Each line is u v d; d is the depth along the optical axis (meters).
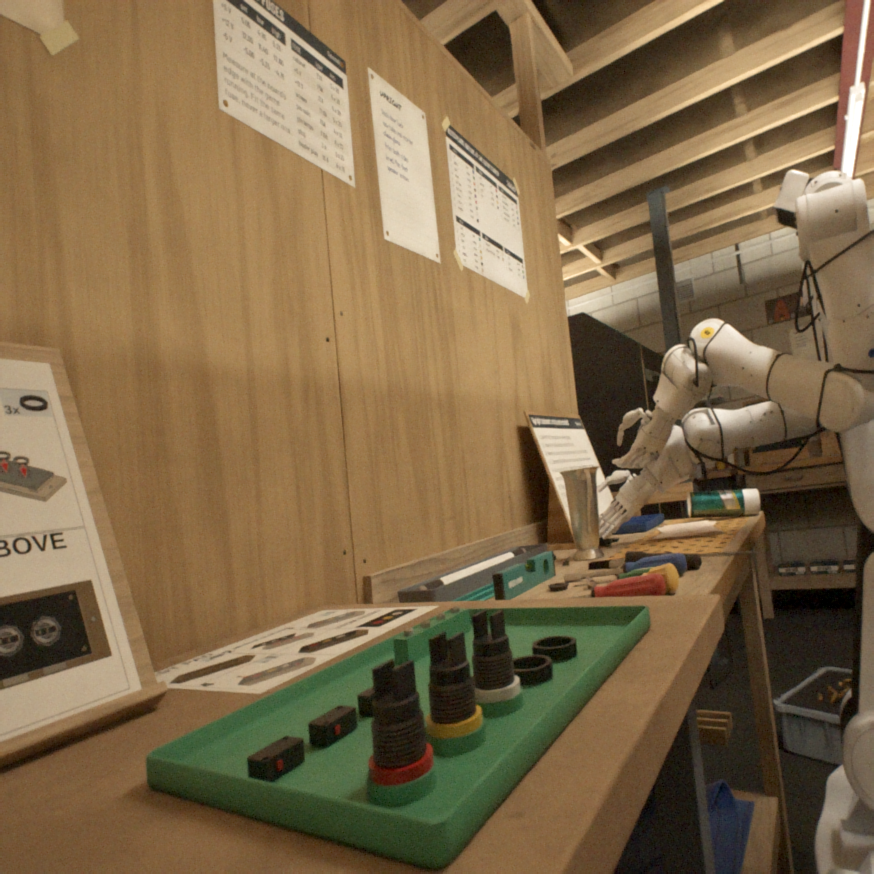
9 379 0.543
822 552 4.458
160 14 0.785
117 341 0.683
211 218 0.816
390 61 1.261
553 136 3.083
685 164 3.589
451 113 1.476
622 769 0.280
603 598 0.643
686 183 3.839
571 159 3.123
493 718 0.348
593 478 1.280
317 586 0.904
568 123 2.990
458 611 0.564
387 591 1.018
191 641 0.718
